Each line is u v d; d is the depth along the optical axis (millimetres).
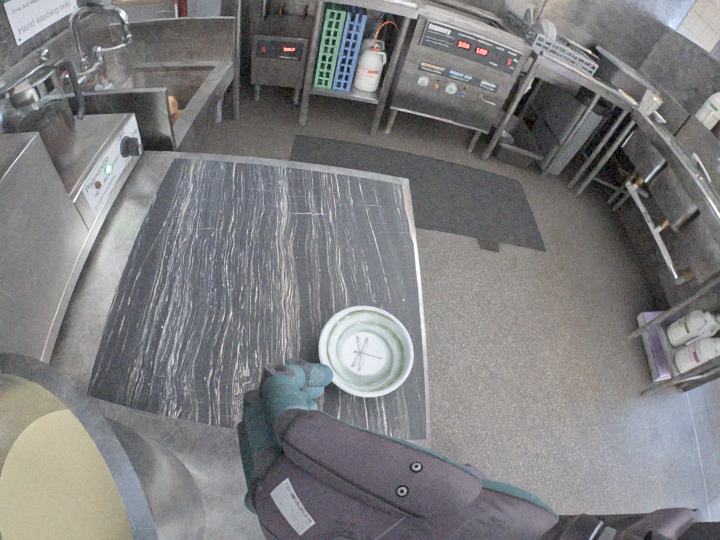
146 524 105
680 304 1219
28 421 166
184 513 184
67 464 165
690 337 1197
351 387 319
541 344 1451
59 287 285
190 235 397
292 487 94
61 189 267
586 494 1062
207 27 612
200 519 221
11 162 187
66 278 298
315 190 472
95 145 339
